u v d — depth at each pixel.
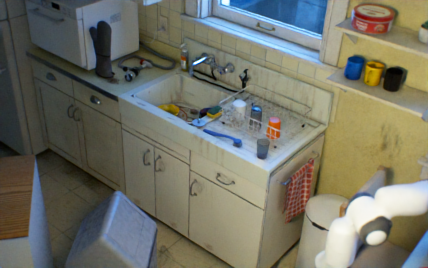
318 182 3.274
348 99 2.892
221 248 3.157
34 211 2.663
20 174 2.732
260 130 2.813
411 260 2.394
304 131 2.968
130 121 3.223
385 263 2.739
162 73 3.464
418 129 2.699
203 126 2.966
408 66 2.596
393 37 2.411
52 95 3.734
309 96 3.001
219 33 3.284
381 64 2.598
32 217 2.575
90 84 3.315
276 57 3.078
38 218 2.789
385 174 2.707
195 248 3.424
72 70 3.444
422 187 1.876
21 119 3.897
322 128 2.978
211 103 3.369
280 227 3.057
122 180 3.583
